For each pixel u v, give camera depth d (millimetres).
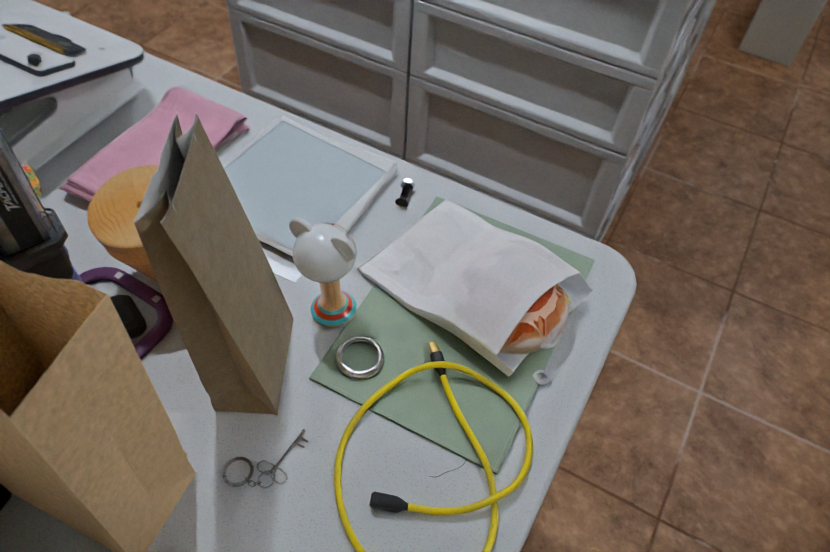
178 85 1033
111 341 457
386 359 743
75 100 936
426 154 1640
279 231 844
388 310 784
